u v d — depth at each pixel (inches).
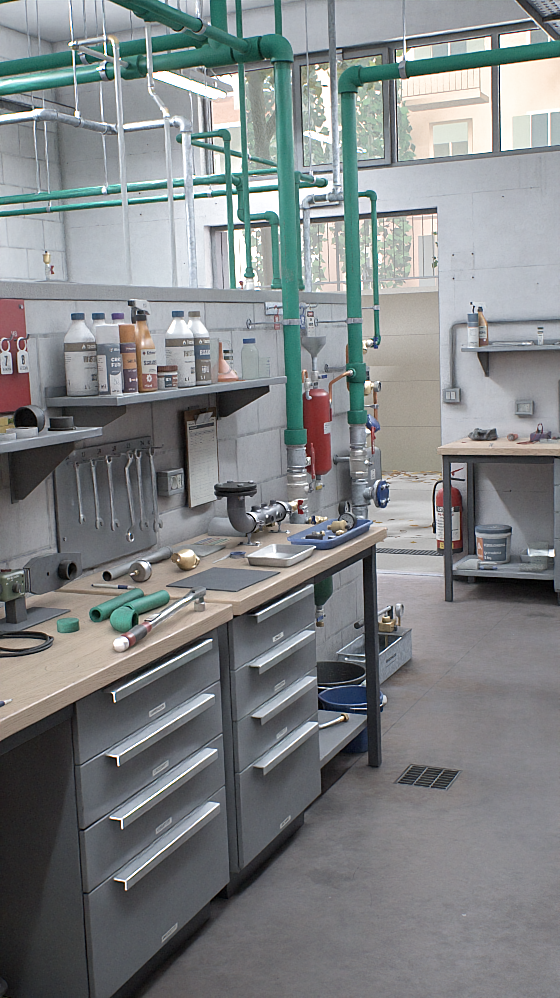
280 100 167.08
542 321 269.84
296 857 139.54
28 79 184.22
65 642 108.09
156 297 150.63
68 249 320.92
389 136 280.73
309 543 149.01
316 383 186.50
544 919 122.83
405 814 150.80
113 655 103.01
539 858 136.83
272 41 165.89
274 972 114.66
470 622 246.41
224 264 312.00
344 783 161.97
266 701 132.53
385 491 198.95
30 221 306.66
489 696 196.99
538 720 184.18
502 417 277.02
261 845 131.88
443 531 279.76
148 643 106.59
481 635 235.78
